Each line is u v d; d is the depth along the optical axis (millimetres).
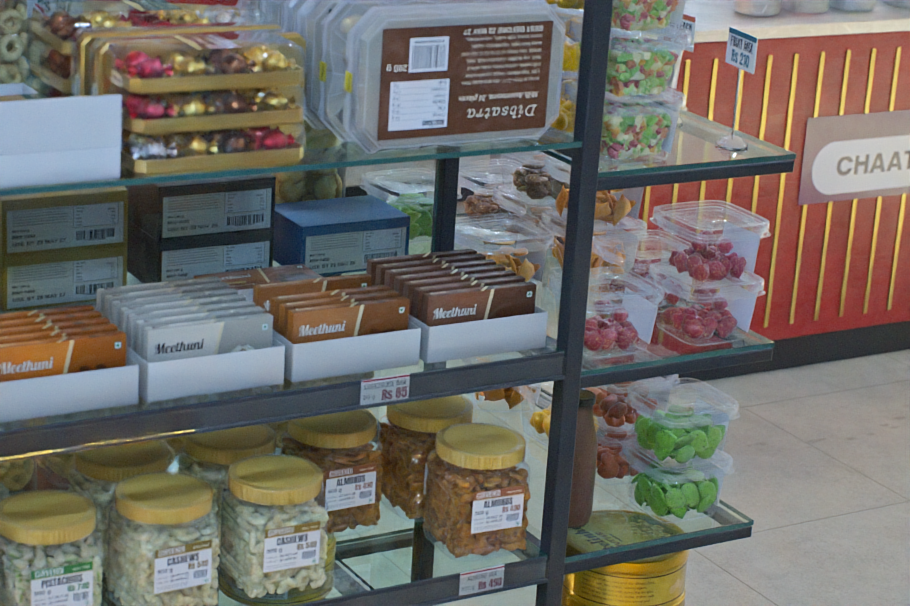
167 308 2401
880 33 5197
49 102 2146
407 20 2329
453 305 2512
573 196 2520
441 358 2503
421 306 2517
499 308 2547
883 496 4678
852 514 4573
